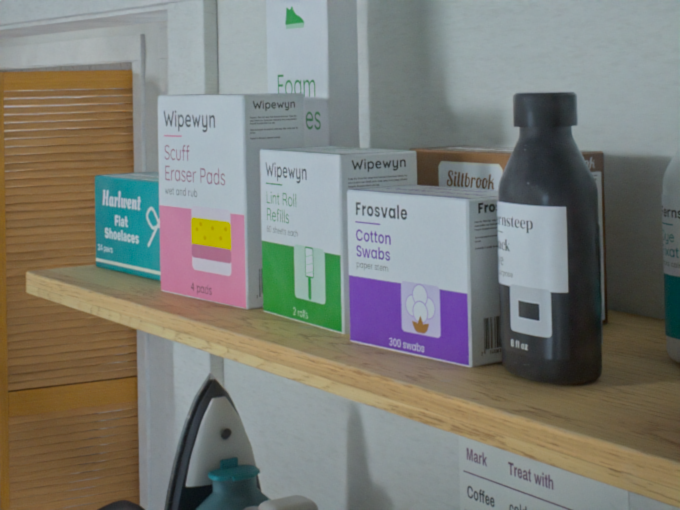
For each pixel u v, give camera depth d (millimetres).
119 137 5001
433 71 1129
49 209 4945
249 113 993
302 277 928
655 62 923
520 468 1039
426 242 802
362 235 848
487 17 1071
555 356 720
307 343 856
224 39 1431
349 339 866
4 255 4788
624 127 947
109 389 4942
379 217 835
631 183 942
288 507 1061
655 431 628
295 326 916
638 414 660
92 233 4944
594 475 618
